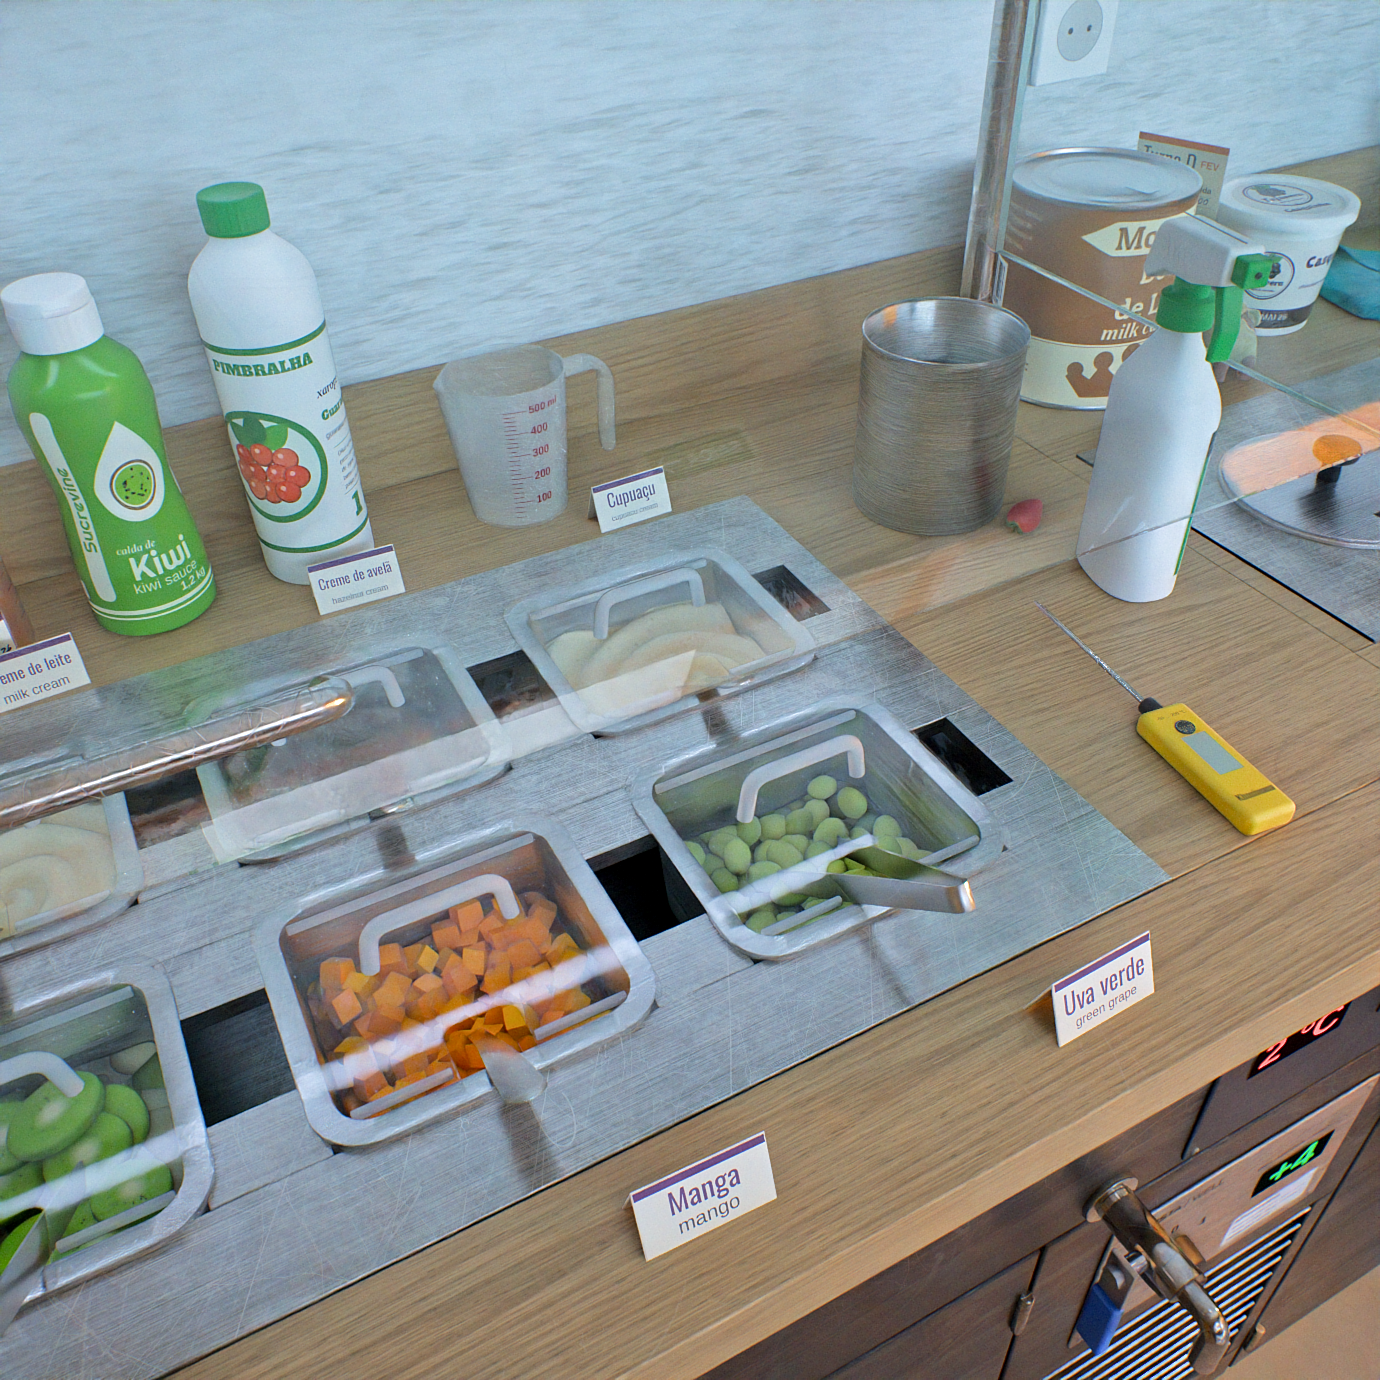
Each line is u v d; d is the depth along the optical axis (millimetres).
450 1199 535
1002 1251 680
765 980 620
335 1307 502
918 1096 569
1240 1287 1054
